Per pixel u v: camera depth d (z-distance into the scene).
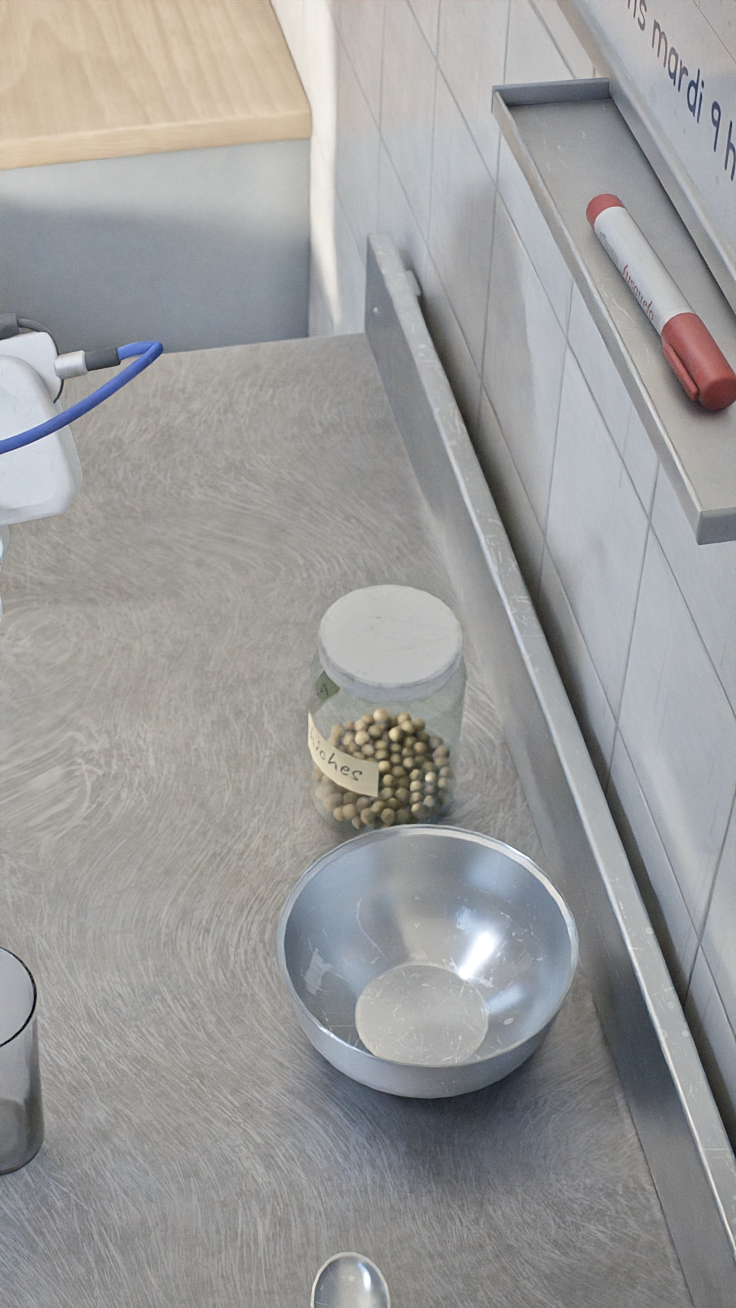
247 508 1.499
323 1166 1.132
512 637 1.297
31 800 1.311
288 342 1.631
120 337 2.043
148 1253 1.092
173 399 1.582
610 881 1.159
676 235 0.950
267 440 1.550
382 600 1.249
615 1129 1.150
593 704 1.251
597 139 1.005
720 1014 1.078
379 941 1.226
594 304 0.904
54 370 0.968
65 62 1.961
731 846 1.034
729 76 0.885
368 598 1.250
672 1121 1.077
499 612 1.322
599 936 1.180
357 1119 1.154
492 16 1.267
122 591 1.440
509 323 1.329
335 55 1.768
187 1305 1.071
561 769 1.220
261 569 1.456
